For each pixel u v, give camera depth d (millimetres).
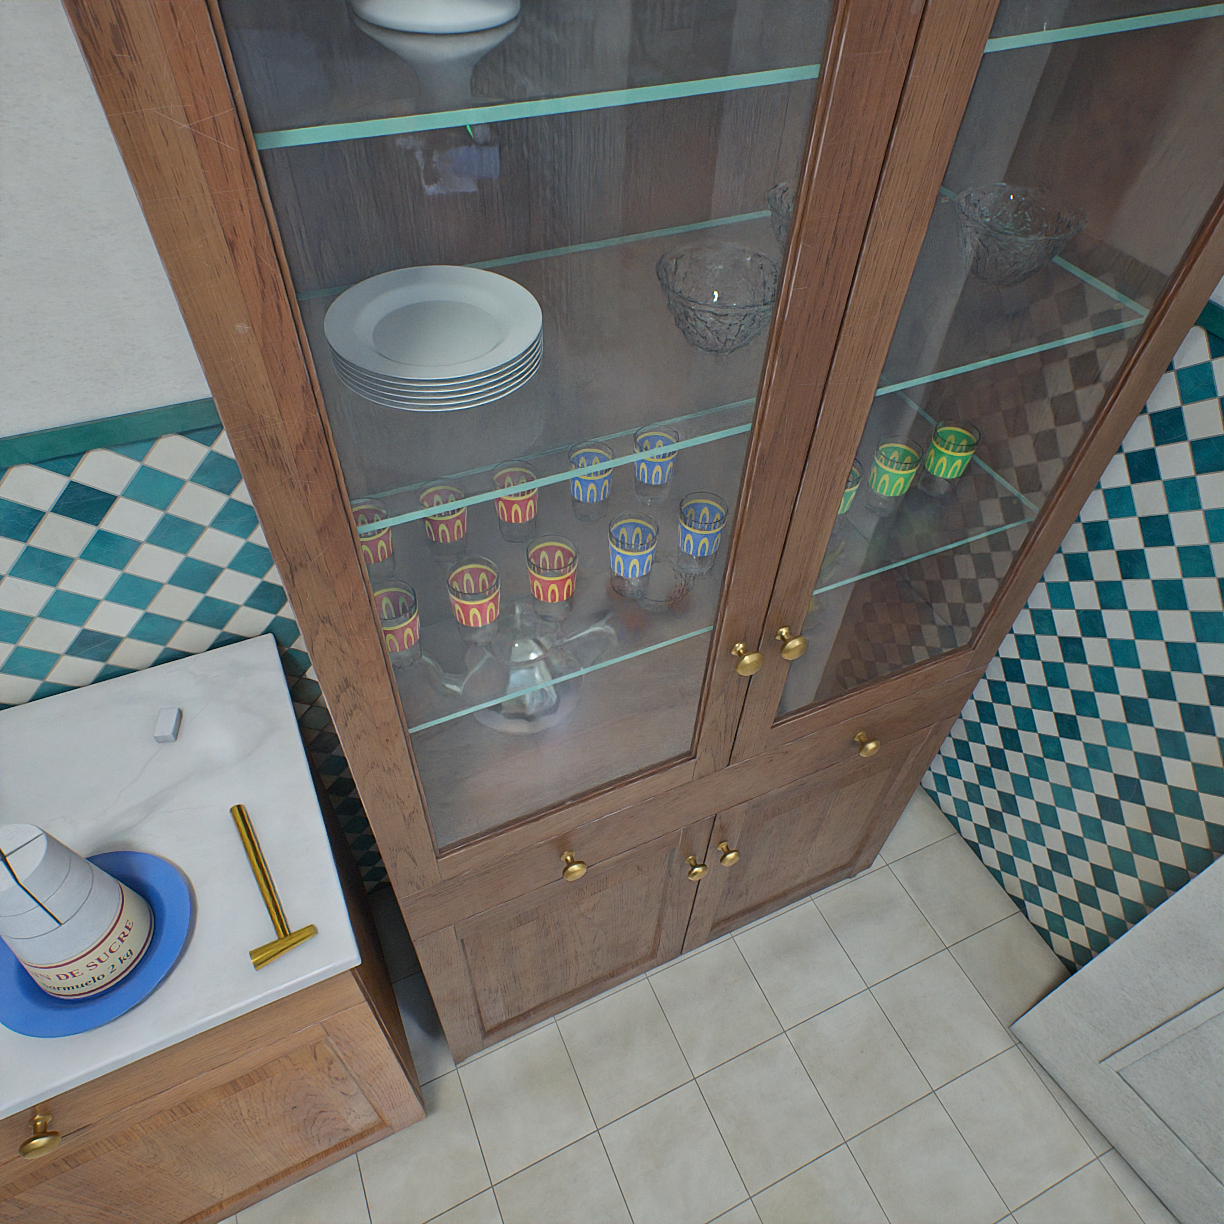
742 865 1489
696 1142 1561
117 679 1137
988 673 1735
